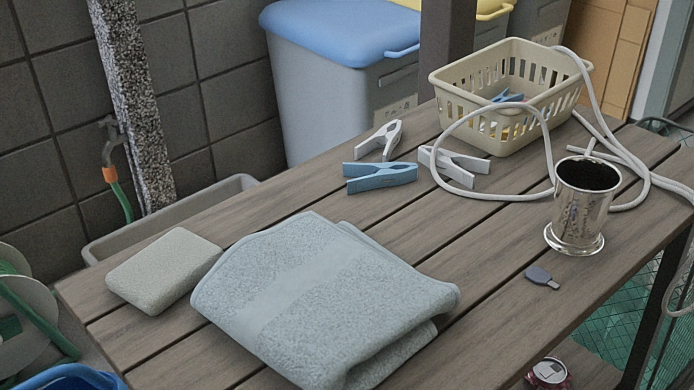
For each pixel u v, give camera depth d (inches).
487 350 25.00
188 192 76.25
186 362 24.95
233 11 69.86
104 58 60.66
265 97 77.92
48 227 66.16
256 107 77.65
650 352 41.55
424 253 29.56
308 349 22.85
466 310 26.84
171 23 65.65
